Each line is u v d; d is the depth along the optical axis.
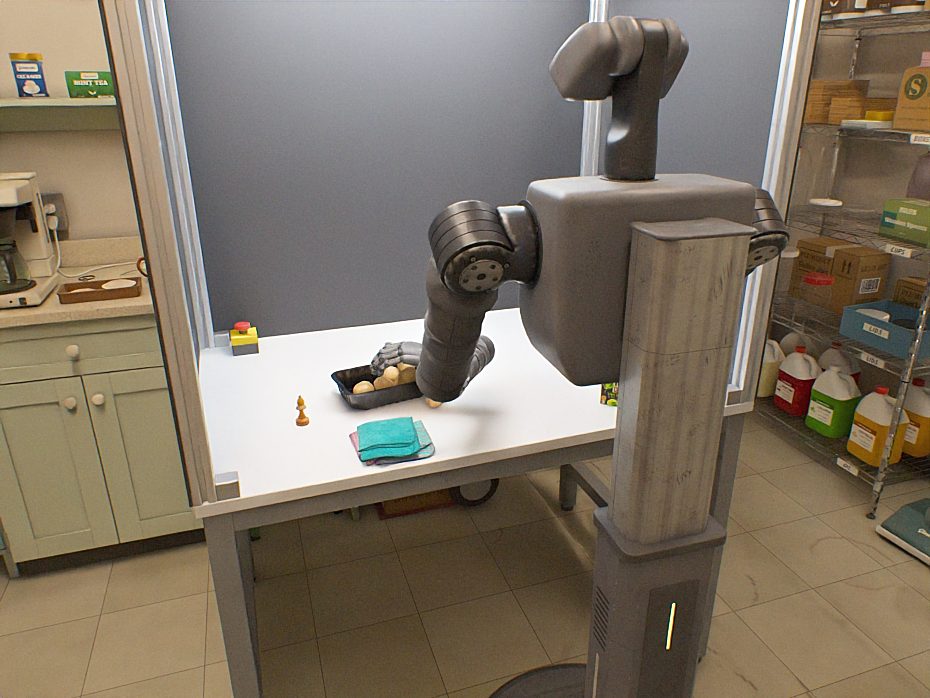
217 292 1.872
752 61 1.451
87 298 1.943
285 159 1.814
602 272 0.868
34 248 1.998
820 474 2.770
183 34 1.636
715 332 0.824
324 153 1.844
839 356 2.916
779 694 1.774
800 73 1.319
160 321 1.055
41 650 1.907
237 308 1.906
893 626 1.996
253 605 1.763
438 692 1.778
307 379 1.686
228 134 1.745
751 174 1.495
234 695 1.360
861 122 2.372
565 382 1.672
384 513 2.504
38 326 1.889
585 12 1.961
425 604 2.077
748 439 3.041
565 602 2.086
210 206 1.790
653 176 0.922
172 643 1.931
